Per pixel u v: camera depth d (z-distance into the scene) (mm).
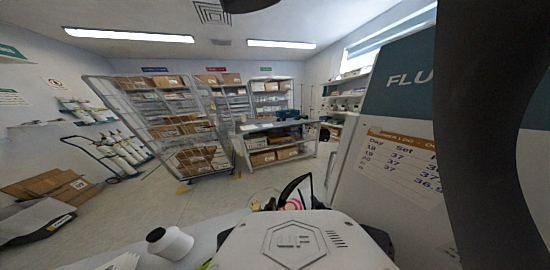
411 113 212
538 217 137
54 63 1555
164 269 265
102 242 953
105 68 2193
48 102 1407
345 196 454
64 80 1600
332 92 2473
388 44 215
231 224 352
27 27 1381
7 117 1133
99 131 1815
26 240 961
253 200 1245
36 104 1319
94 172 1621
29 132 1222
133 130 1027
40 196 1139
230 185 1500
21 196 1078
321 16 1589
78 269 276
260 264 53
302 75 3647
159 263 276
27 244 983
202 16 1421
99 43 1806
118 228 1058
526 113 127
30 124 1194
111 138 1839
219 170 1604
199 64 2751
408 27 1476
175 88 2594
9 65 1226
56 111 1448
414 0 1345
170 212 1179
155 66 2541
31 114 1268
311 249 60
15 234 897
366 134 304
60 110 1471
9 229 870
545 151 124
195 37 1846
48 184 1190
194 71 2787
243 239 72
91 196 1475
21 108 1220
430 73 180
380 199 319
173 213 1165
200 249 296
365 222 395
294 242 65
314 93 3478
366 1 1390
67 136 1476
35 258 880
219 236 101
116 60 2328
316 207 130
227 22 1561
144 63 2467
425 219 238
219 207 1192
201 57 2628
